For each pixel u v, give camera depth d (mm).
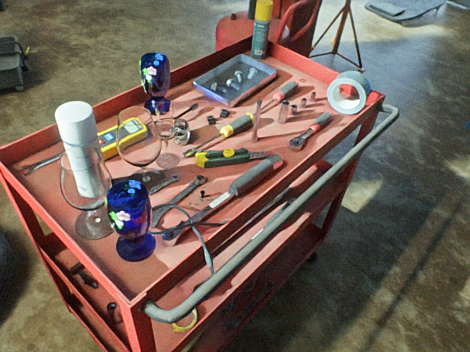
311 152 990
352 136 2322
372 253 1734
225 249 1160
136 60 2761
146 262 732
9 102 2315
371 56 3061
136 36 3015
